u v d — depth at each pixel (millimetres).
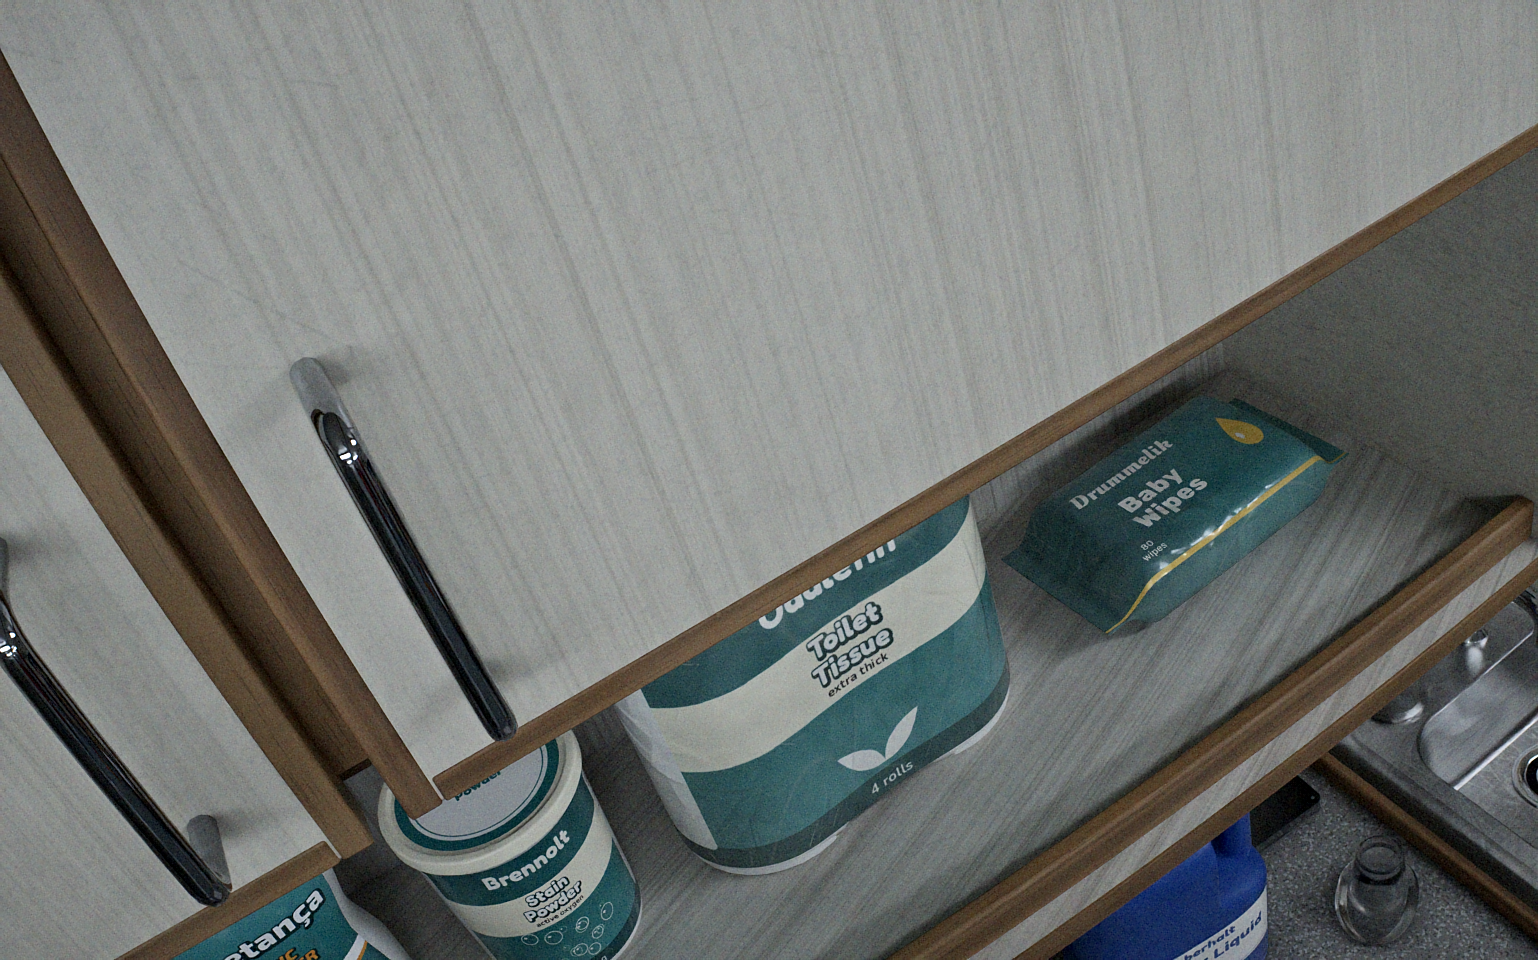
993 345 448
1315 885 1068
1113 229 451
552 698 424
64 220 294
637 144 358
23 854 357
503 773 675
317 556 365
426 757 411
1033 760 753
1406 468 849
